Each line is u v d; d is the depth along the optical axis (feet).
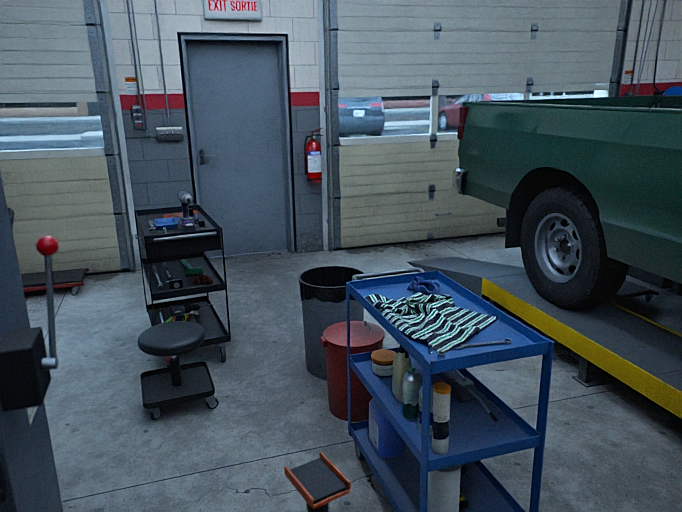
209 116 17.443
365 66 17.763
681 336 10.325
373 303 6.941
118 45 15.796
